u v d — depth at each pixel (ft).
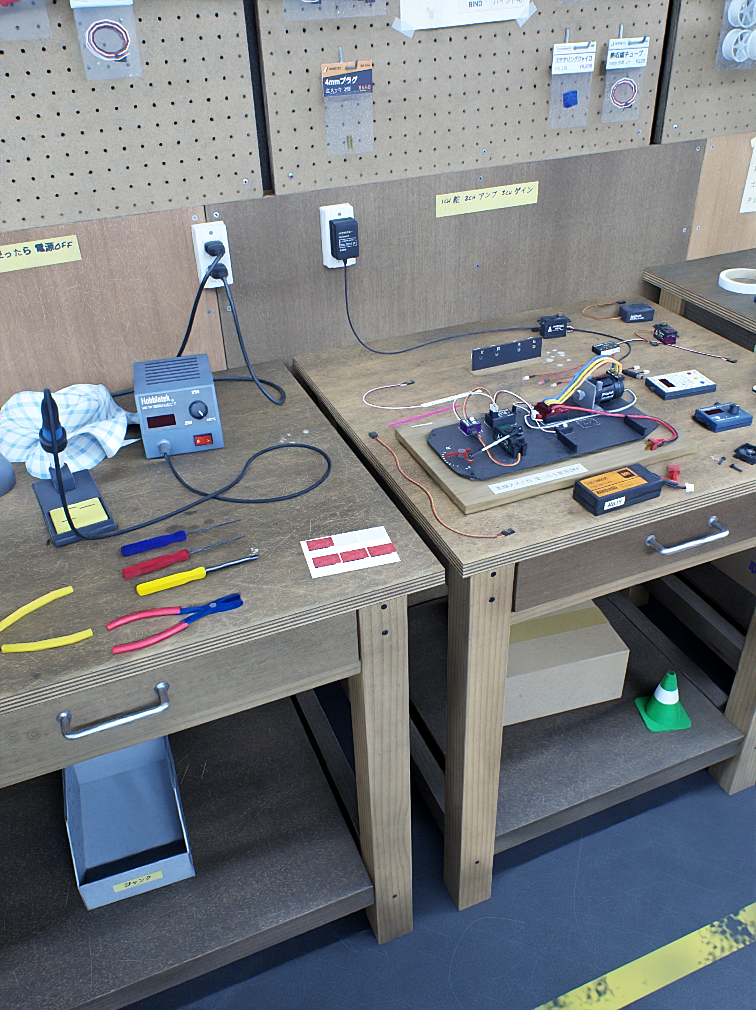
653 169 4.921
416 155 4.332
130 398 4.272
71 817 4.197
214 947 3.926
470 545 3.158
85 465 3.702
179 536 3.209
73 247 3.920
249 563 3.109
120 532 3.269
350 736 5.606
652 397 4.101
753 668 4.647
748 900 4.581
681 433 3.705
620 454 3.573
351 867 4.241
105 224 3.927
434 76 4.163
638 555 3.609
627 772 4.665
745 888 4.638
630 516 3.290
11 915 4.087
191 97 3.795
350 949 4.427
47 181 3.744
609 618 5.708
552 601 3.575
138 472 3.670
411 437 3.750
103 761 4.675
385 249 4.529
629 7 4.368
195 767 4.786
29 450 3.687
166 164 3.897
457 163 4.439
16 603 2.961
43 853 4.362
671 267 5.255
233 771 4.754
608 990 4.216
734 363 4.388
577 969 4.306
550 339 4.719
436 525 3.272
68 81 3.583
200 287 3.970
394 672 3.395
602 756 4.760
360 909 4.608
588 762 4.729
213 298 4.303
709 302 4.802
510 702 4.858
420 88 4.167
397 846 4.032
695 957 4.335
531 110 4.448
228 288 4.014
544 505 3.362
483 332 4.820
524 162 4.584
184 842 4.380
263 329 4.493
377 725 3.521
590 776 4.650
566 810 4.503
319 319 4.589
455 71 4.191
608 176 4.829
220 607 2.878
